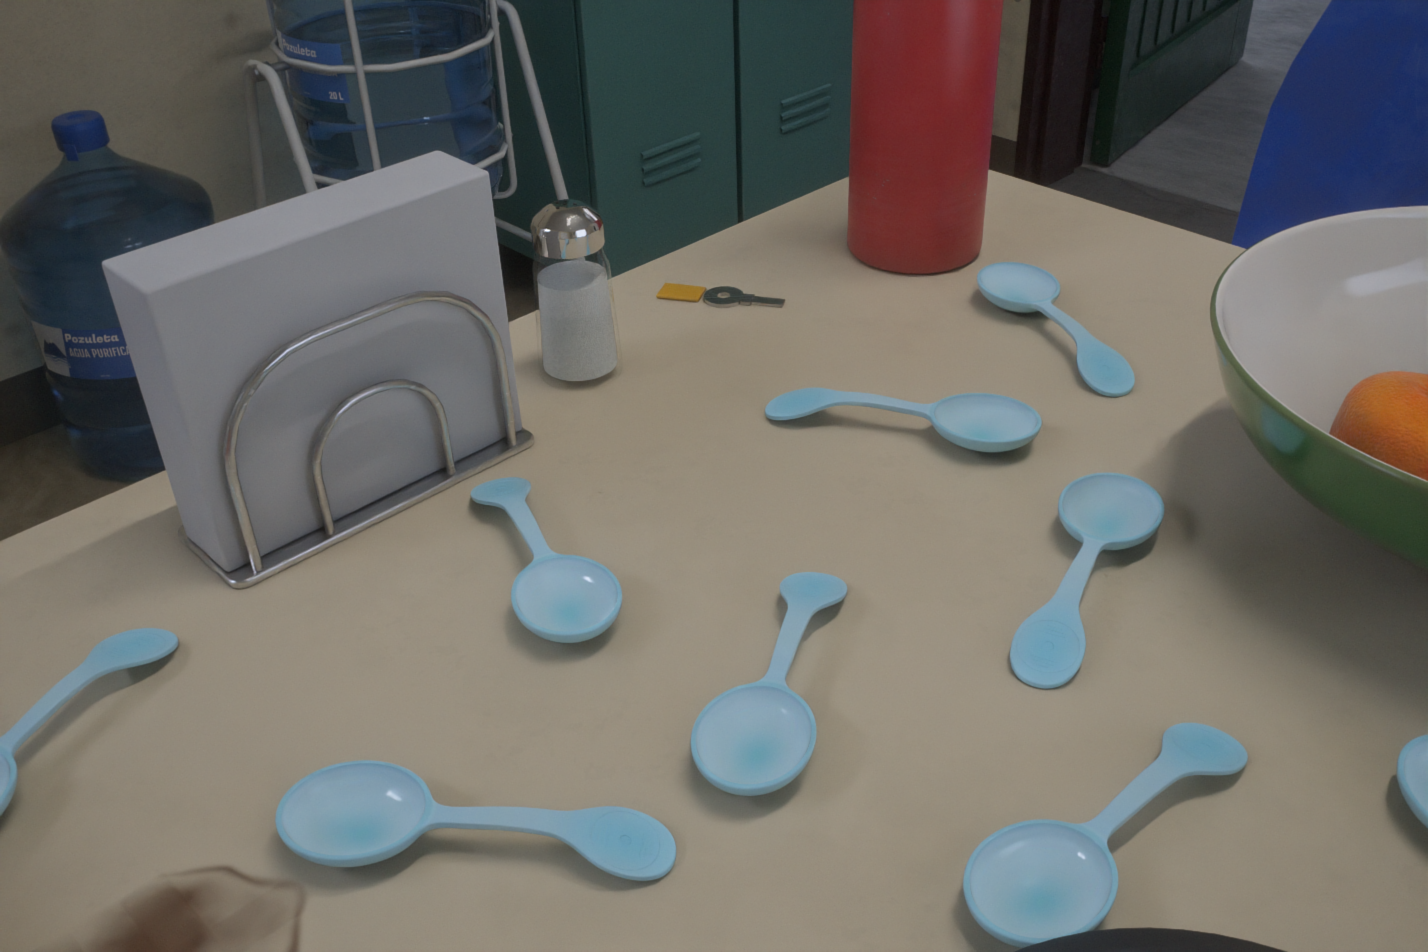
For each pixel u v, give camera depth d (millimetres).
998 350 675
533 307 2348
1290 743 452
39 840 435
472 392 590
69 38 1871
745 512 569
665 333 701
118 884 419
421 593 532
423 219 537
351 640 510
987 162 732
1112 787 438
